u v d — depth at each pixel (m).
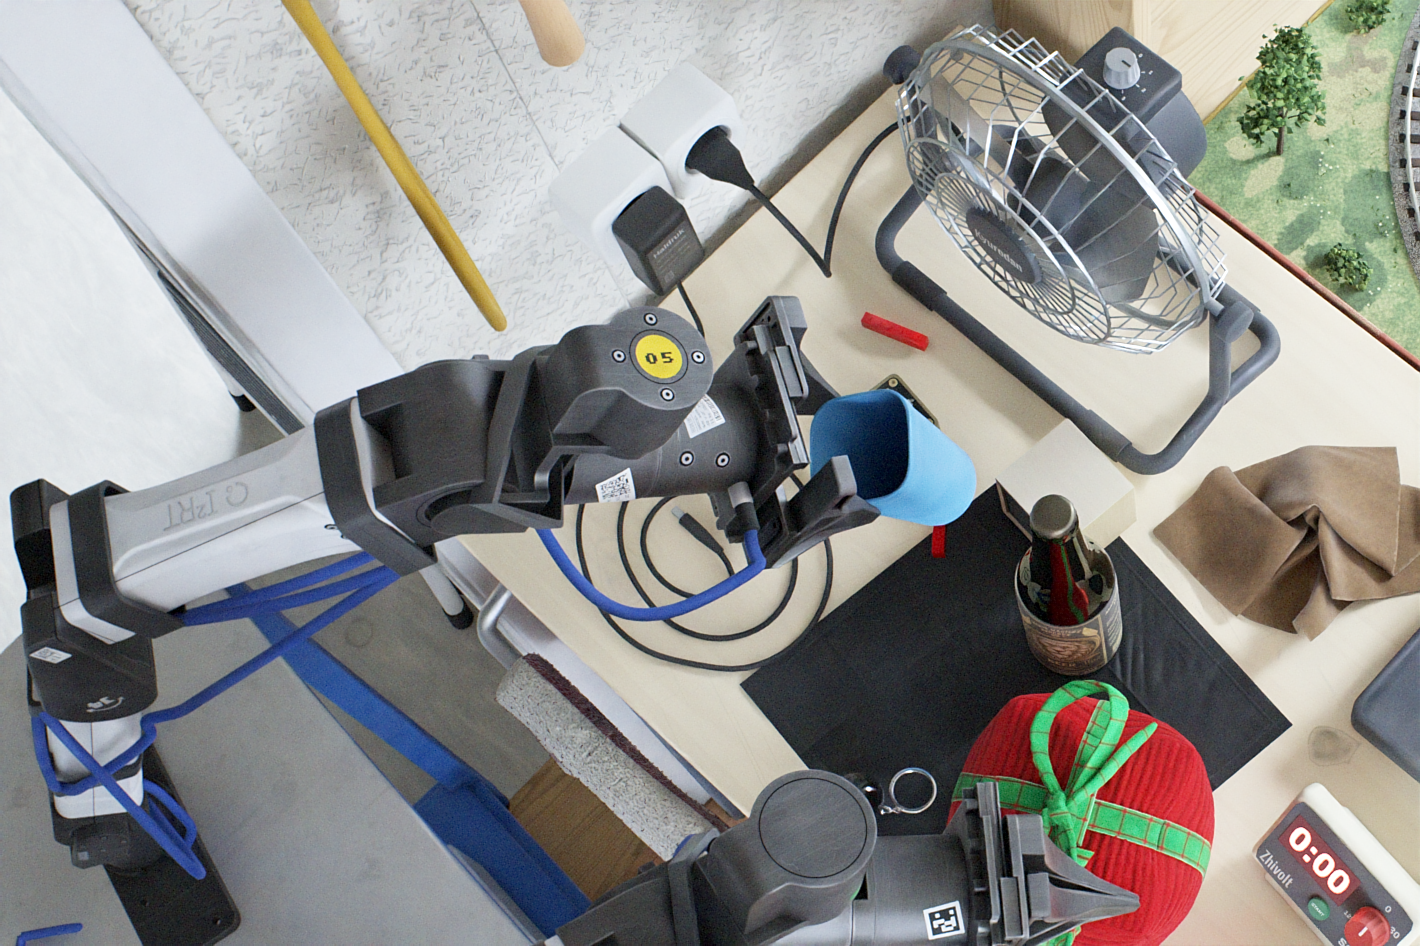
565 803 2.318
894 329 1.516
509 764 2.336
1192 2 1.761
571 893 2.150
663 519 1.477
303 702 1.460
